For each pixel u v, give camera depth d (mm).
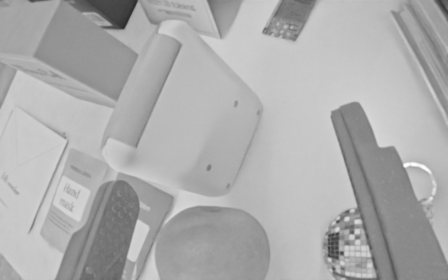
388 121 200
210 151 202
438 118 186
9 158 402
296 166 221
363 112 103
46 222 325
